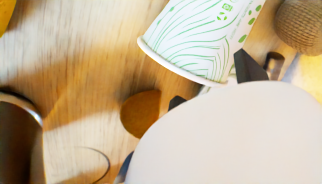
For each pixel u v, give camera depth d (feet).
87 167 0.452
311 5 0.674
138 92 0.500
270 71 0.855
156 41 0.321
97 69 0.372
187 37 0.331
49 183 0.336
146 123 0.427
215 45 0.364
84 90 0.364
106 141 0.481
